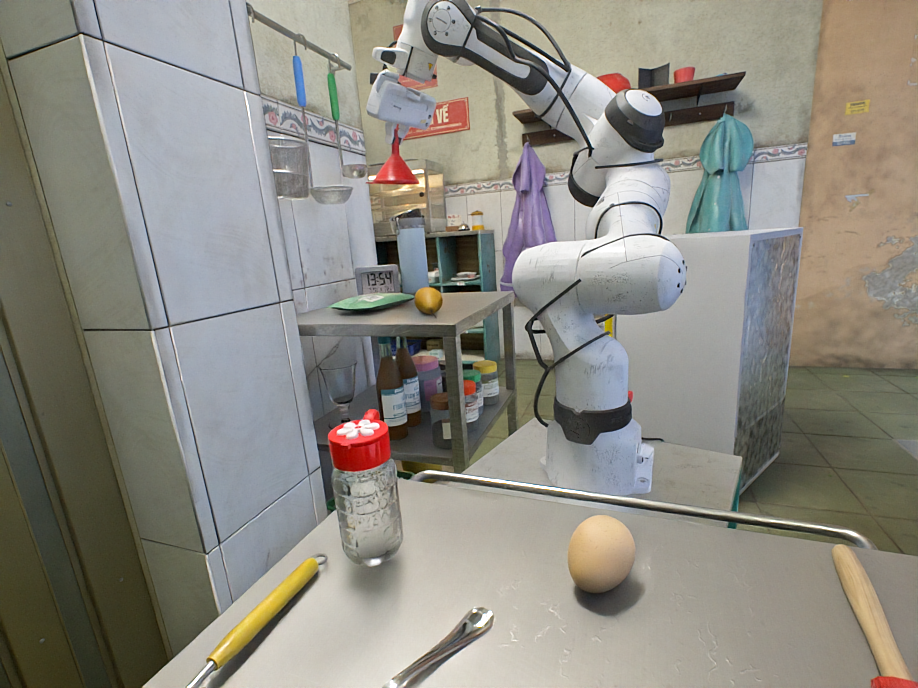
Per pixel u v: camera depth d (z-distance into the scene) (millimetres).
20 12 622
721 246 1292
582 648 269
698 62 2559
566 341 673
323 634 292
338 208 1403
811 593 296
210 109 778
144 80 672
